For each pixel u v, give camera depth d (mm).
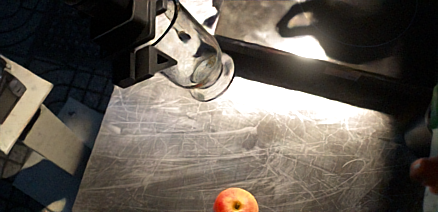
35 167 1641
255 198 772
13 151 1673
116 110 825
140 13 435
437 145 294
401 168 785
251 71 848
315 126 812
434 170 266
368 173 783
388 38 788
